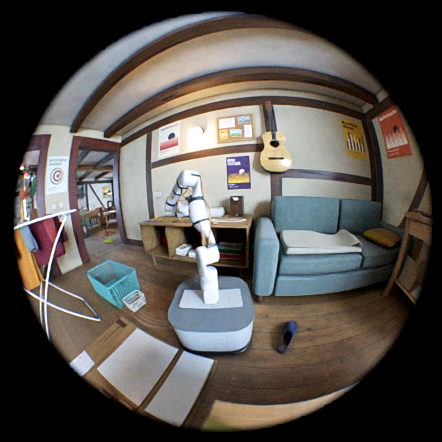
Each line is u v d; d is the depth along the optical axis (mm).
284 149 1281
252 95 1288
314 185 1379
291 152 1371
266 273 856
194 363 453
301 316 749
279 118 1295
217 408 89
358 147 1028
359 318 480
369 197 1129
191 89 1104
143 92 1019
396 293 388
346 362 225
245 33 304
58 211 971
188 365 435
